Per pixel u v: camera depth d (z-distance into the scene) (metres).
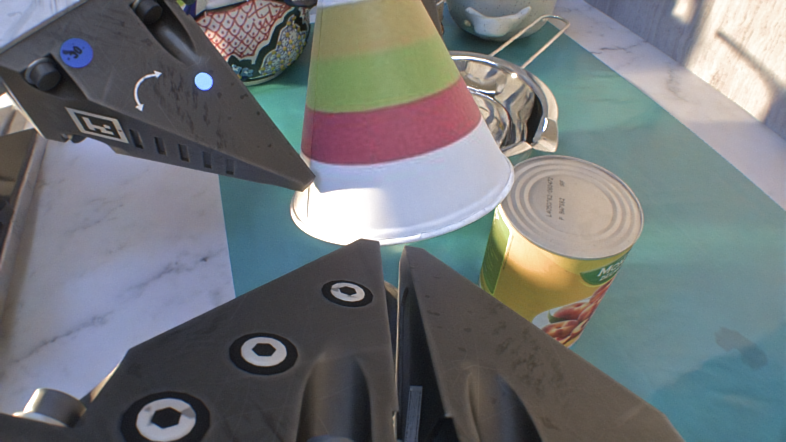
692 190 0.392
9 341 0.300
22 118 0.421
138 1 0.101
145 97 0.102
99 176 0.419
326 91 0.120
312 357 0.057
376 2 0.112
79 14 0.094
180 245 0.360
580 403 0.058
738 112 0.478
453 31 0.602
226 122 0.112
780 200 0.383
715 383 0.271
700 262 0.337
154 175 0.418
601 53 0.565
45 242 0.363
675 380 0.271
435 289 0.082
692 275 0.329
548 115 0.335
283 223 0.373
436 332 0.068
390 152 0.117
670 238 0.354
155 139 0.110
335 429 0.051
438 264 0.093
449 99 0.121
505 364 0.063
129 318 0.314
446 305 0.077
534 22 0.444
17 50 0.088
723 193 0.389
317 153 0.126
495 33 0.501
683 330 0.299
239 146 0.114
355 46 0.114
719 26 0.483
